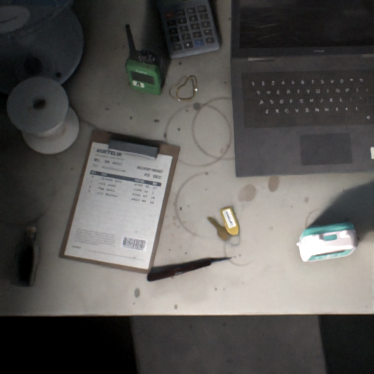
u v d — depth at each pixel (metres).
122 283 1.374
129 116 1.470
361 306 1.401
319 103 1.492
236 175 1.435
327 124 1.480
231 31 1.445
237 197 1.441
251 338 1.647
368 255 1.431
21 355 2.016
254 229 1.425
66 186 1.417
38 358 2.018
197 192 1.437
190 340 1.634
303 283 1.404
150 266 1.383
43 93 1.342
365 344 2.107
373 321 2.128
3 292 1.350
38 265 1.369
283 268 1.408
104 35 1.516
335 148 1.468
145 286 1.376
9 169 1.417
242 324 1.654
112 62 1.500
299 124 1.475
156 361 1.615
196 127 1.475
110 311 1.357
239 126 1.464
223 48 1.531
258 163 1.445
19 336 2.030
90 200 1.409
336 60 1.525
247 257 1.408
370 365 2.091
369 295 1.408
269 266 1.407
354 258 1.426
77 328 2.050
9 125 1.442
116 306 1.360
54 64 1.462
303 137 1.469
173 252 1.399
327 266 1.417
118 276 1.377
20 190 1.407
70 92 1.473
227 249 1.410
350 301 1.402
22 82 1.344
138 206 1.414
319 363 1.645
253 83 1.492
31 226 1.361
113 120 1.464
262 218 1.433
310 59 1.520
